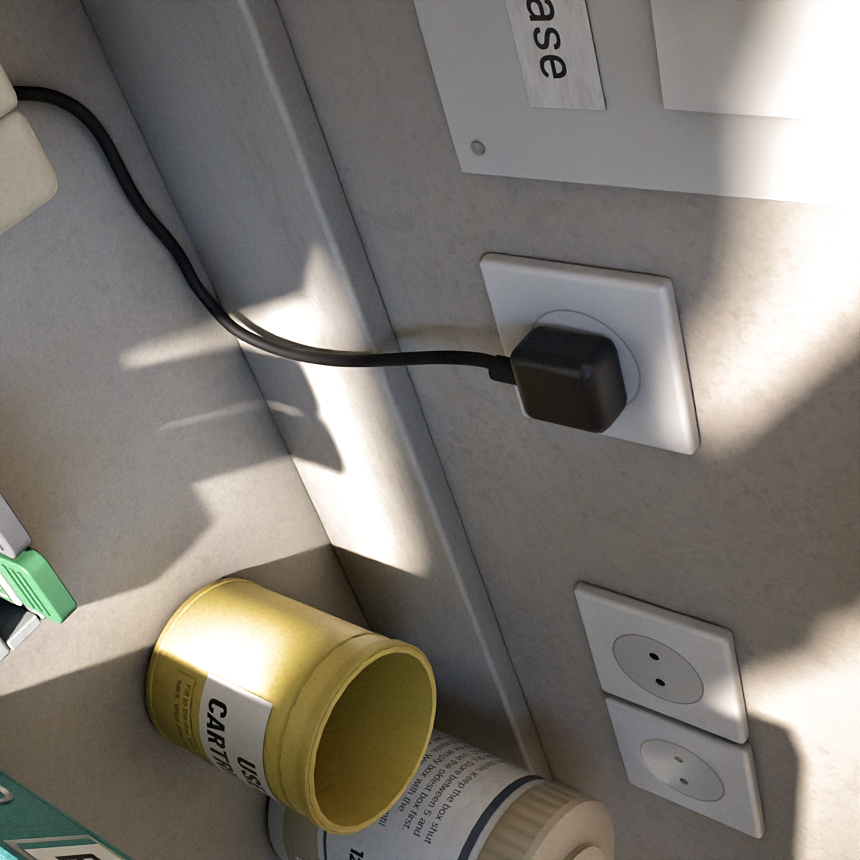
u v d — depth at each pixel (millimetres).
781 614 518
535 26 382
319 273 523
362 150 480
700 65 354
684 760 636
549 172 421
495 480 582
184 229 566
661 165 389
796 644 525
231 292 577
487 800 636
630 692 623
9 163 325
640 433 479
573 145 406
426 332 535
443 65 417
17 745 551
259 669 563
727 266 407
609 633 596
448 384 552
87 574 563
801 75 337
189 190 540
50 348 521
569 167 413
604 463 521
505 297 473
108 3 485
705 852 716
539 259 458
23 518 528
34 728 557
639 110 380
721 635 544
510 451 558
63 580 552
